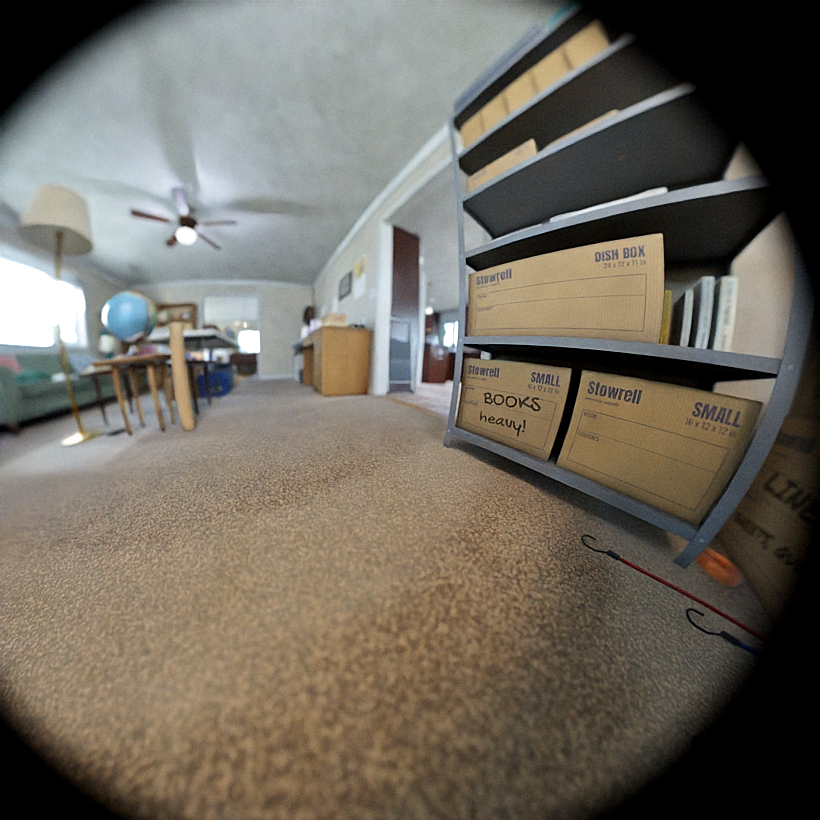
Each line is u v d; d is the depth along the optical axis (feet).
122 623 0.310
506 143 0.914
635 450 0.757
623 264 0.592
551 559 0.794
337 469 2.061
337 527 1.265
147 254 4.959
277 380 12.465
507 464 2.129
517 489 1.604
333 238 7.270
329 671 0.419
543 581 0.676
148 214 2.672
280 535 1.135
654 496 0.588
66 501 0.696
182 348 2.481
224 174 2.784
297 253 8.442
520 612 0.559
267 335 13.127
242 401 5.450
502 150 1.027
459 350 2.284
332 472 1.996
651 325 0.551
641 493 0.683
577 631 0.361
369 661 0.465
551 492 1.465
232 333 7.600
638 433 0.738
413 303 7.217
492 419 2.093
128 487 1.173
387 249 5.317
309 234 6.813
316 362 6.772
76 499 0.771
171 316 9.123
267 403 5.221
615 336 0.814
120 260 4.410
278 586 0.778
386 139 2.339
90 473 1.139
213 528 1.065
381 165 3.195
